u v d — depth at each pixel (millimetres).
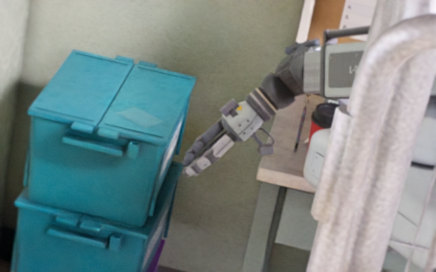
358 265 683
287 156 2604
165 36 3154
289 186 2545
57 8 3173
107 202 2841
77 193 2843
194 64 3170
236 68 3156
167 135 2775
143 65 3094
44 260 2923
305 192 2563
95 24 3173
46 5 3174
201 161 2282
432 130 1835
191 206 3329
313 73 2167
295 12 3073
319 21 3041
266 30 3104
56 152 2803
